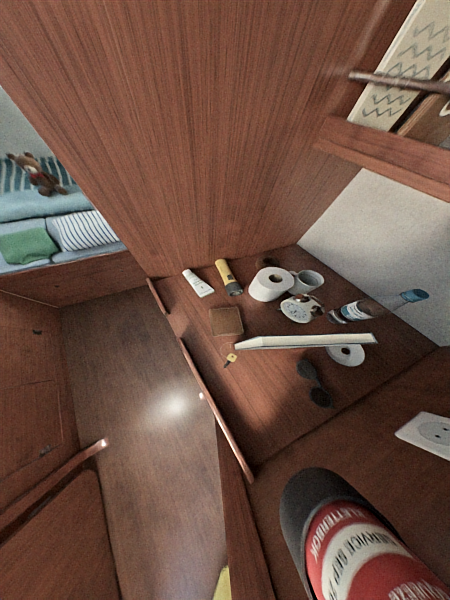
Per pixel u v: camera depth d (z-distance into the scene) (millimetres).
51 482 662
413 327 493
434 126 232
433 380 342
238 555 183
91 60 145
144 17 136
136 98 174
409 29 186
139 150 214
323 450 283
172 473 852
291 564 167
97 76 153
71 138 182
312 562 119
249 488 268
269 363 406
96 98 164
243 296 512
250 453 314
